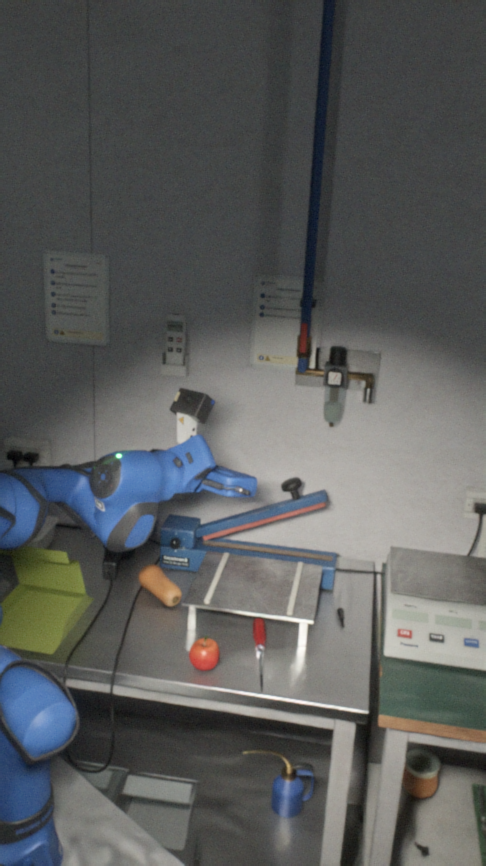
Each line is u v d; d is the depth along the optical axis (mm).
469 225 1737
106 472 1246
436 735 1477
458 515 1954
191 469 1324
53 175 1868
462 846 1892
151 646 1629
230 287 1876
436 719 1454
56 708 1150
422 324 1823
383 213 1761
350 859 2103
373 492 1975
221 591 1715
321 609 1794
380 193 1749
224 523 1890
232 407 1971
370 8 1638
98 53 1763
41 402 2063
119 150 1822
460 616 1660
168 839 1871
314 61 1689
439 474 1930
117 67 1765
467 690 1539
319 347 1880
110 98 1789
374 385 1885
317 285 1834
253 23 1687
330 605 1812
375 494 1976
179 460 1303
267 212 1806
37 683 1181
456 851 1877
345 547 2037
